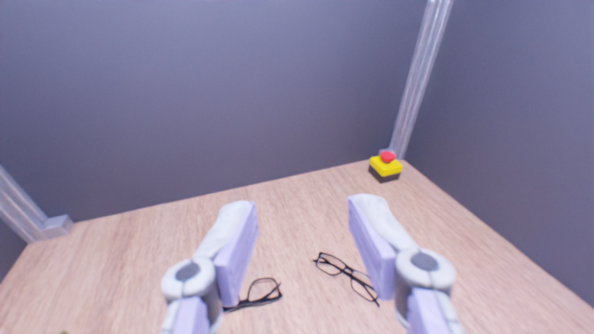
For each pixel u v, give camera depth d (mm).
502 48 476
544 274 474
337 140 720
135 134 526
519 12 440
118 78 459
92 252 528
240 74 527
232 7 455
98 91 461
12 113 437
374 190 684
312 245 536
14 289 462
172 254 521
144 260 510
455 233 557
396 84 676
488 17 489
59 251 531
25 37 389
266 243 541
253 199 660
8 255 496
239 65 516
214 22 459
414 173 747
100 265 502
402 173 748
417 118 716
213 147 603
